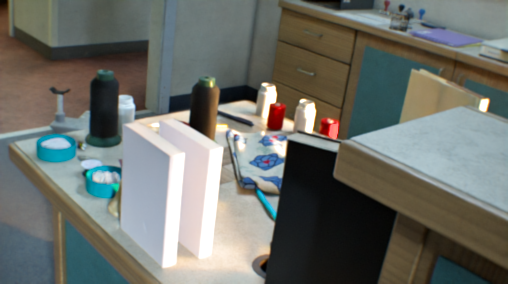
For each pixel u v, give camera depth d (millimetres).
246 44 3780
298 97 2933
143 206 847
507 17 2497
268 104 1471
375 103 2575
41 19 4291
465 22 2658
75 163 1114
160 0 3228
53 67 4102
